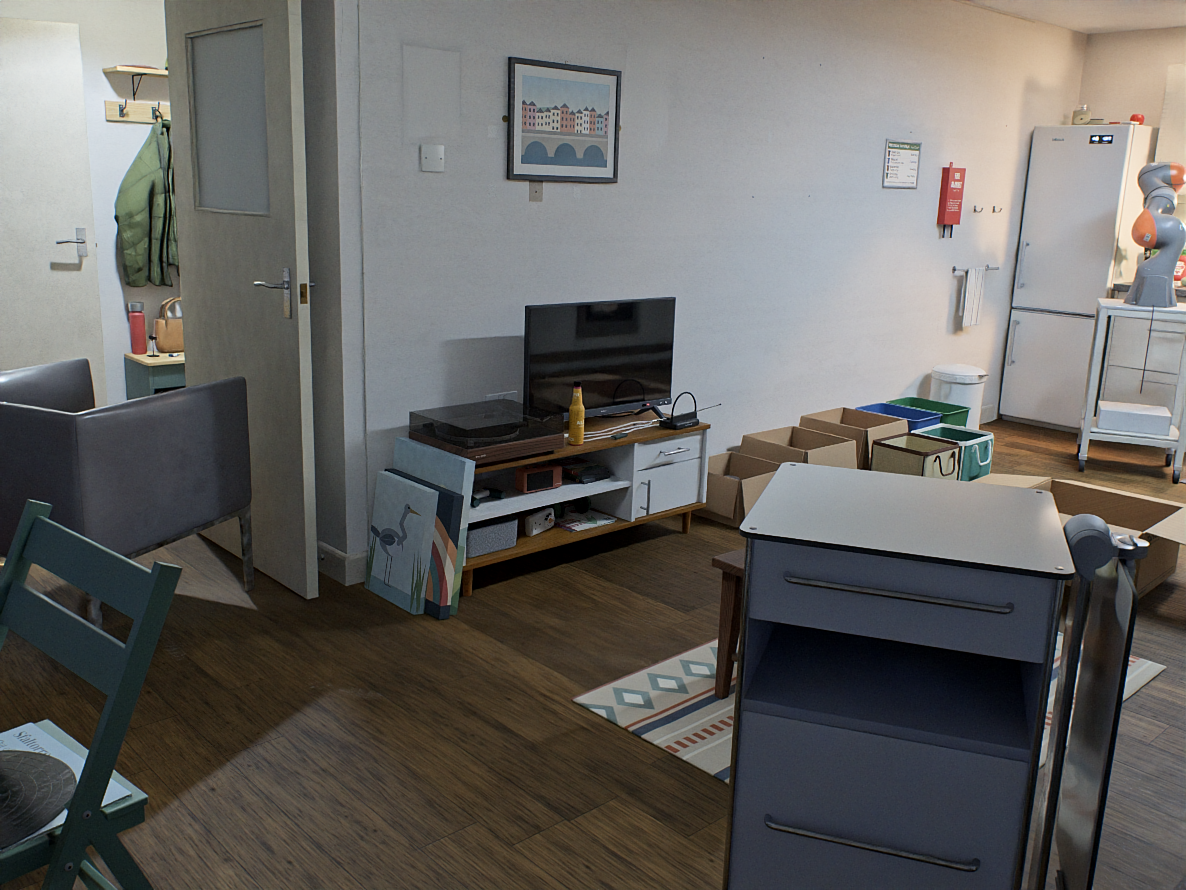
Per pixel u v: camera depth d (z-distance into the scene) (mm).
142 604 1471
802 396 5230
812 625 1553
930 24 5361
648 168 4226
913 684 1678
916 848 1574
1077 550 1553
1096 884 2172
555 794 2428
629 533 4260
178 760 2517
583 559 3949
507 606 3490
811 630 1871
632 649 3198
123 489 2948
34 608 1660
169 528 3135
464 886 2102
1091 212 6063
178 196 3790
